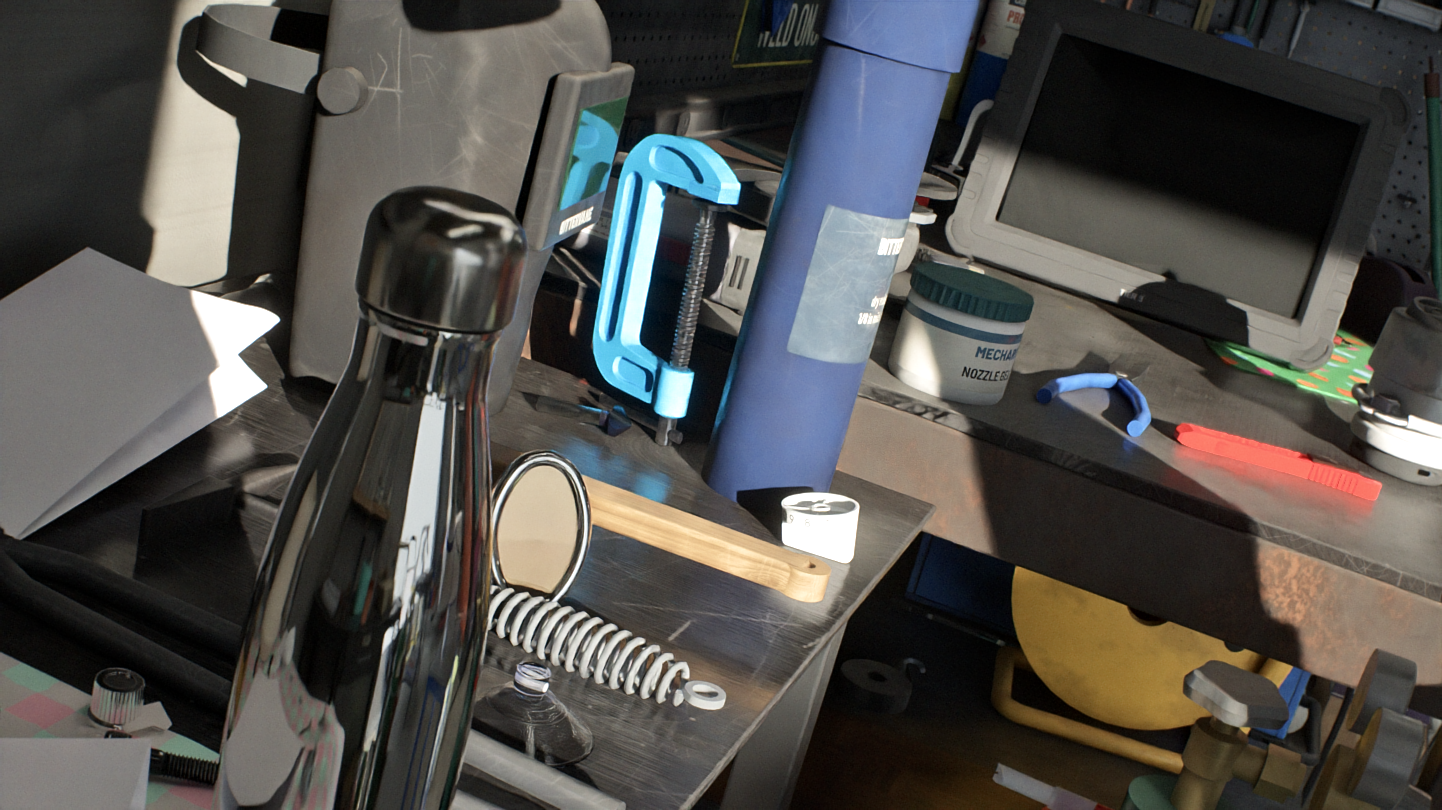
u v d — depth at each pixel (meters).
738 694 0.820
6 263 1.022
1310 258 1.623
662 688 0.776
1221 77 1.655
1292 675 2.202
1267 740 2.232
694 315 1.102
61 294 0.934
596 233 1.298
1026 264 1.689
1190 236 1.656
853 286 1.016
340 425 0.455
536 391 1.164
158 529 0.807
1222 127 1.655
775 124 2.250
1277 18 2.742
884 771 1.876
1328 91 1.622
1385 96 1.607
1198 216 1.655
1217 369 1.560
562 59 0.994
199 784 0.632
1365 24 2.698
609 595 0.888
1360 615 1.131
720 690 0.785
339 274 1.018
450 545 0.461
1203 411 1.388
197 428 0.913
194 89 1.143
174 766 0.623
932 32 0.964
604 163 1.080
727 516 1.036
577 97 0.981
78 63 1.019
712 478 1.073
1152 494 1.158
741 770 1.173
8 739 0.523
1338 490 1.266
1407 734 0.931
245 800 0.480
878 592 3.454
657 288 1.301
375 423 0.450
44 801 0.496
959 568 2.318
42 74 0.992
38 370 0.871
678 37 1.918
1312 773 2.467
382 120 0.973
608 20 1.716
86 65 1.027
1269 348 1.621
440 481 0.456
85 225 1.083
